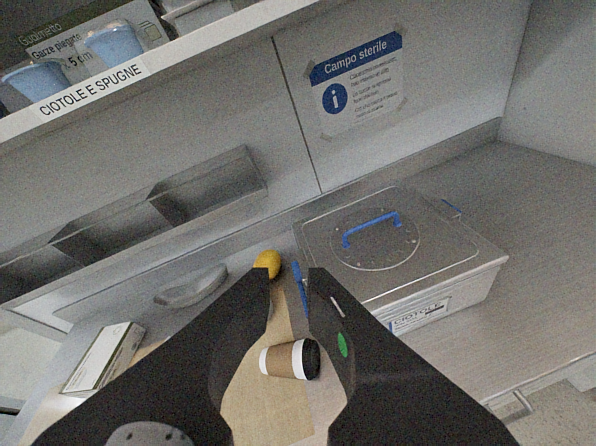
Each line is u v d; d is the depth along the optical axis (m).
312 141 0.590
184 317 0.597
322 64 0.491
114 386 0.056
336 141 0.607
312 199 0.685
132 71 0.226
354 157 0.651
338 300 0.091
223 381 0.077
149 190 0.553
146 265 0.688
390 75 0.541
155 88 0.443
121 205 0.557
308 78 0.501
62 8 0.345
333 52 0.484
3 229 0.523
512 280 0.404
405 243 0.385
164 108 0.466
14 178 0.470
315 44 0.467
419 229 0.400
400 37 0.498
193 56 0.234
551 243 0.429
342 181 0.690
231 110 0.500
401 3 0.462
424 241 0.378
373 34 0.482
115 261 0.561
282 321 0.494
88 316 0.730
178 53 0.227
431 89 0.588
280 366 0.376
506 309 0.374
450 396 0.055
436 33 0.512
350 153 0.640
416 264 0.351
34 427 0.497
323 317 0.094
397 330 0.371
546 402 0.845
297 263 0.448
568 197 0.489
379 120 0.603
